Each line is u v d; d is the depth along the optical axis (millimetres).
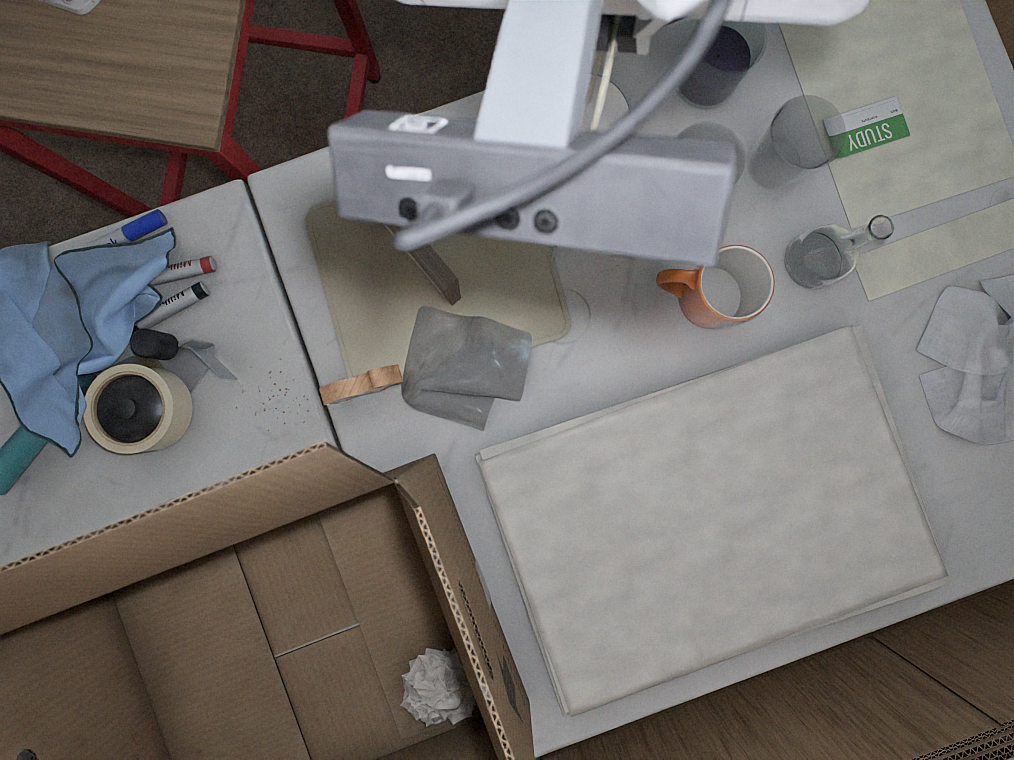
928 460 808
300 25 1591
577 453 780
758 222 821
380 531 795
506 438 809
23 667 632
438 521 619
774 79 829
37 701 633
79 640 713
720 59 780
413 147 210
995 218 820
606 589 773
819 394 783
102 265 814
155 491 807
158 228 814
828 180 823
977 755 672
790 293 817
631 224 203
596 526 777
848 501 778
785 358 785
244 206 822
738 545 775
